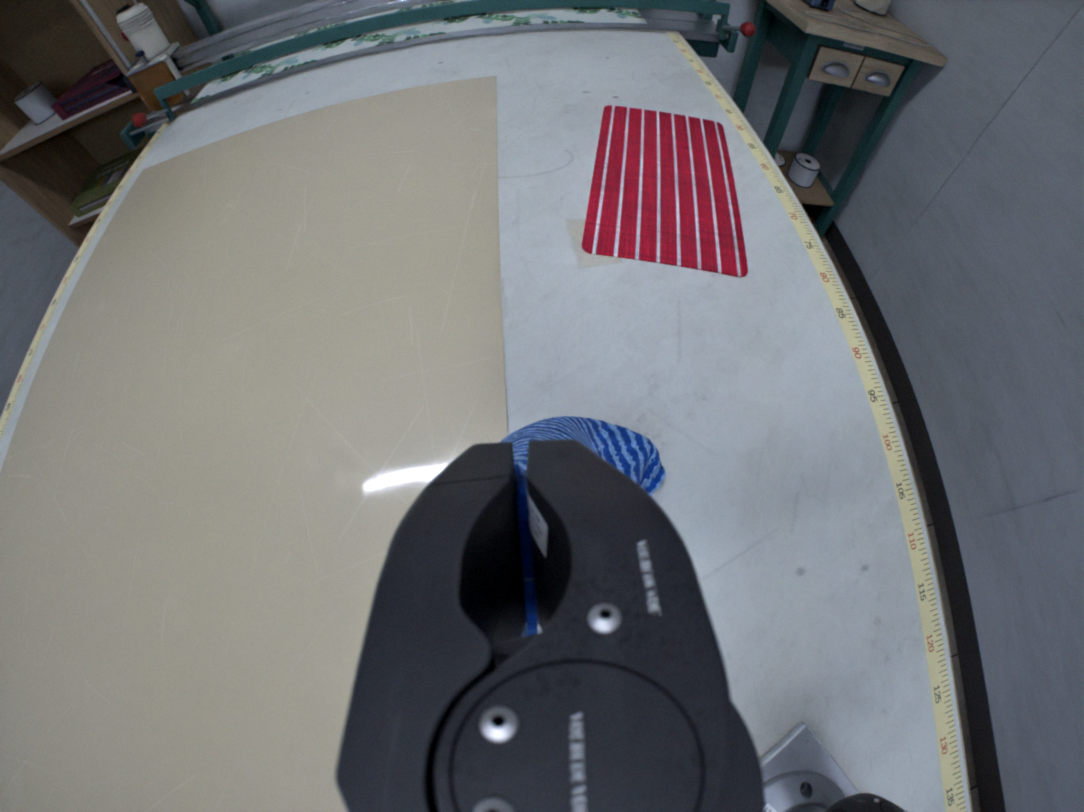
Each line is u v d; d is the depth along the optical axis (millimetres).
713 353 406
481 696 61
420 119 579
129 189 595
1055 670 619
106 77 706
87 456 369
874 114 1035
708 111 585
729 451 368
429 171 521
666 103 591
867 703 270
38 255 922
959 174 855
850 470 356
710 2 648
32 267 904
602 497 106
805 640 299
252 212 514
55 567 313
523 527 146
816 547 330
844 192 1319
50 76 781
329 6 677
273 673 290
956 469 1016
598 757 52
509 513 120
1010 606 776
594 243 459
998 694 761
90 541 328
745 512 346
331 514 349
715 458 366
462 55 682
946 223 948
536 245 462
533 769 51
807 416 379
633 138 542
